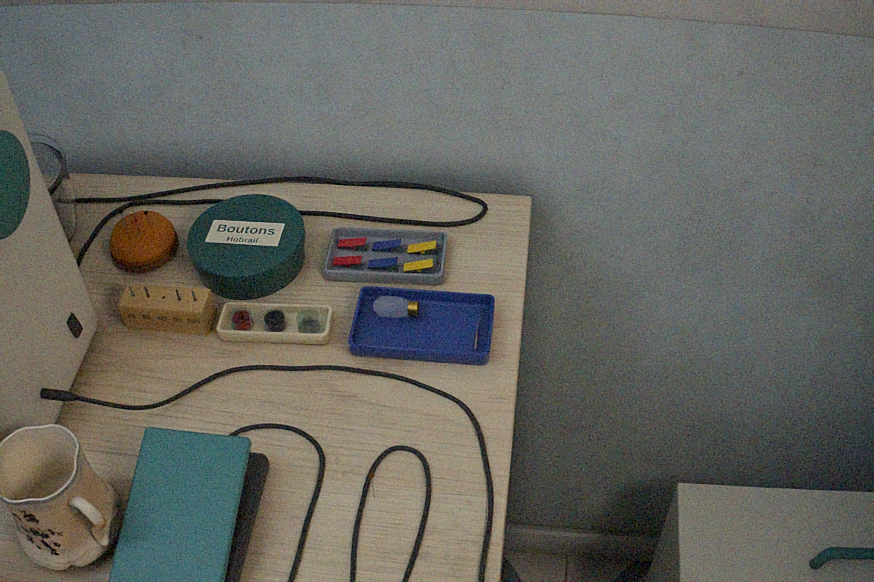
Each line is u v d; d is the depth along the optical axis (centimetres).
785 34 79.8
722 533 110.3
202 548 64.1
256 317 84.2
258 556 68.2
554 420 124.5
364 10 83.7
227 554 64.0
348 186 96.6
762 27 79.7
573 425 124.8
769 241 97.6
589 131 90.4
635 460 129.2
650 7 79.4
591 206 97.2
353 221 93.0
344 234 90.8
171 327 83.1
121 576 63.3
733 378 114.2
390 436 75.5
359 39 86.0
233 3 84.5
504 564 148.1
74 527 64.2
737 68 83.1
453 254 89.5
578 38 83.2
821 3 75.3
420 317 83.7
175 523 65.1
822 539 108.9
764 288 102.6
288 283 87.2
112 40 88.7
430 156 95.1
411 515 70.5
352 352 80.8
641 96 86.8
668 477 131.4
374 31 85.2
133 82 92.3
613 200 96.3
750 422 120.2
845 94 83.3
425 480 72.6
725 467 128.2
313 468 73.5
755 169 91.1
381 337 82.3
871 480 127.1
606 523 142.2
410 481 72.5
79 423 76.8
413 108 91.0
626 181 94.3
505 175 95.7
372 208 94.2
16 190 63.0
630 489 134.6
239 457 67.5
